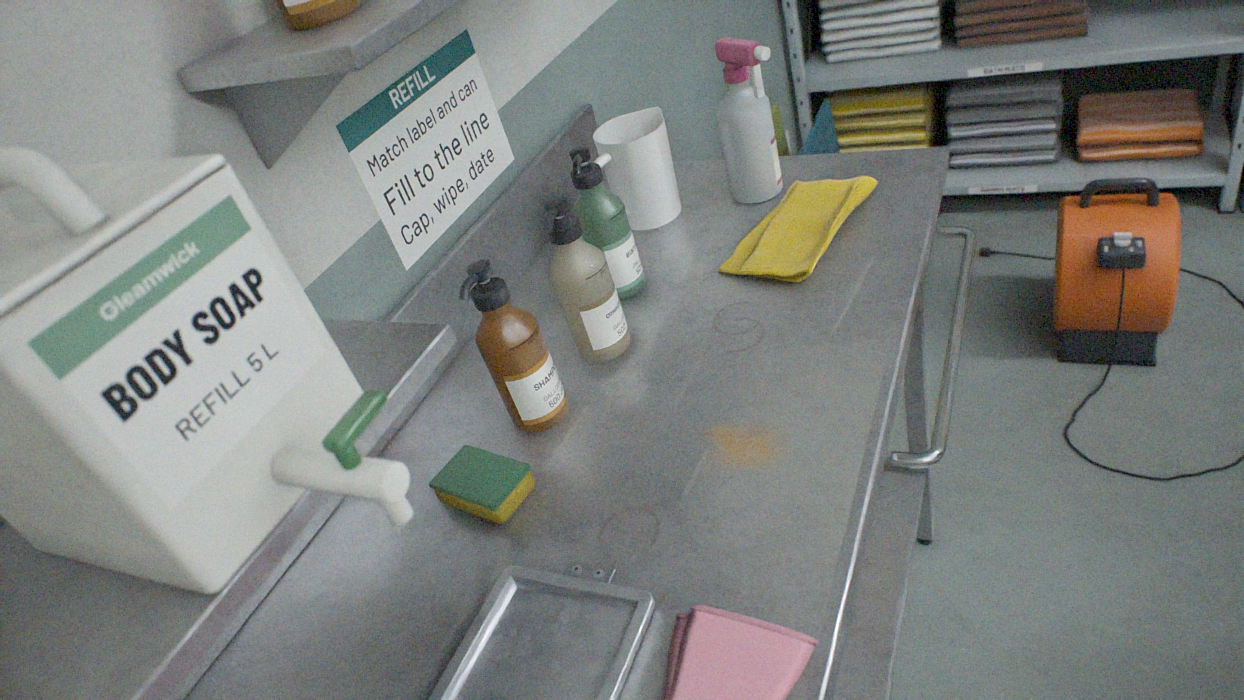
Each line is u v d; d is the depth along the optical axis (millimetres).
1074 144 2609
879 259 1073
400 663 765
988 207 2670
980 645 1548
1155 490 1710
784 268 1088
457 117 1142
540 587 784
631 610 741
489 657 740
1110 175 2426
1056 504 1744
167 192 492
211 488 524
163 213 487
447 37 1123
